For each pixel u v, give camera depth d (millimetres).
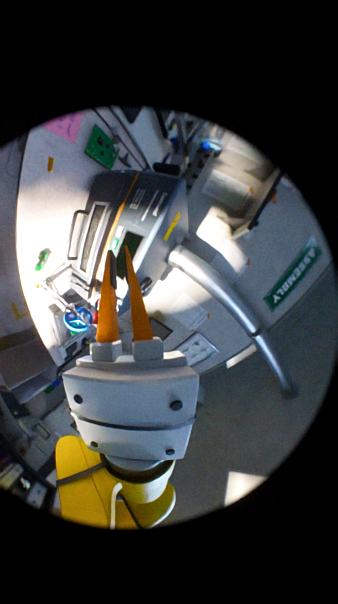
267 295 328
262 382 446
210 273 311
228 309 362
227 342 631
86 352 3312
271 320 349
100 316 64
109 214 163
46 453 458
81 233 220
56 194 112
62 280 339
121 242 208
